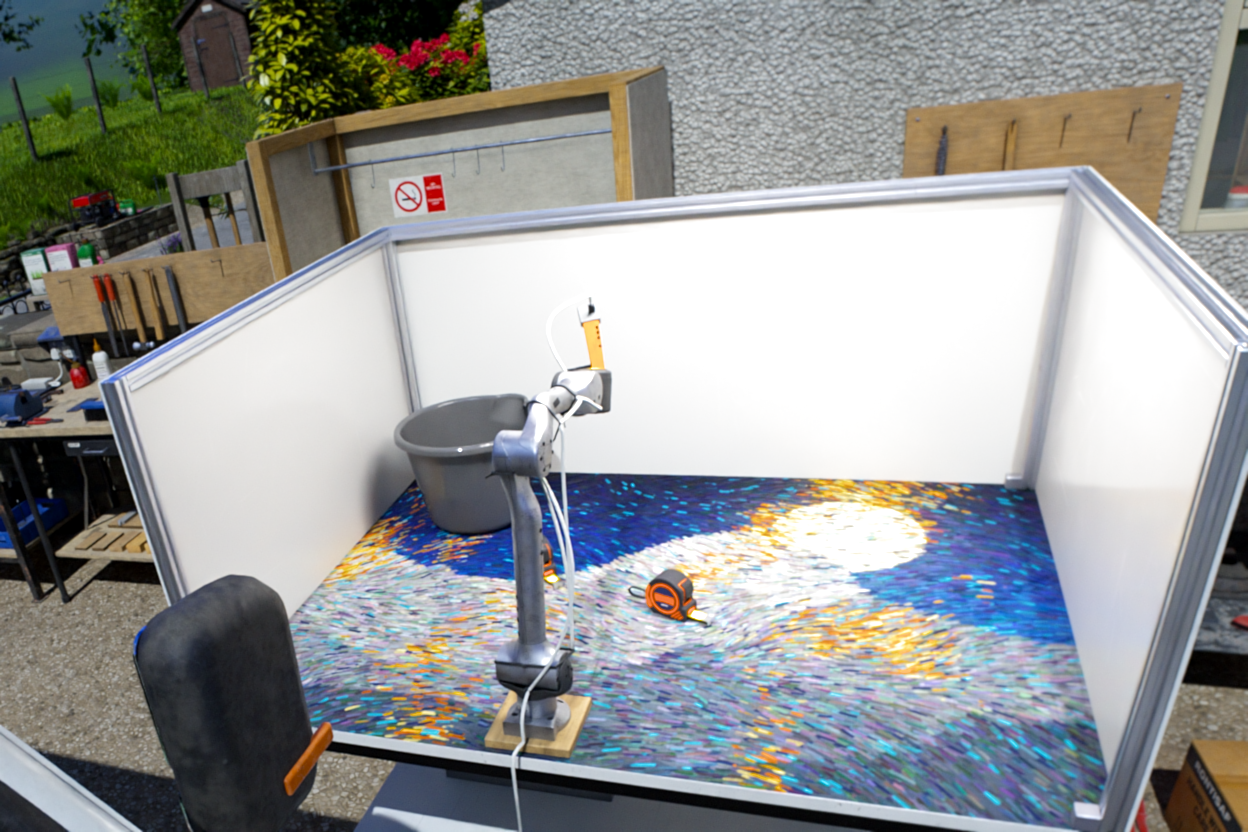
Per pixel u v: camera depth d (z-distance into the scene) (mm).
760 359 2104
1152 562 1169
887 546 1888
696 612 1798
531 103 2906
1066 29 2302
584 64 2849
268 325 1910
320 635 2000
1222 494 932
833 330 2003
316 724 1740
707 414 2225
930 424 2019
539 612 1492
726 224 1980
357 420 2281
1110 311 1449
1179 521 1081
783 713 1526
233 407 1831
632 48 2768
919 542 1878
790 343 2057
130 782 3154
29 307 4953
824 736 1461
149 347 3996
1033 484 1963
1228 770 1998
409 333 2426
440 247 2276
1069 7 2276
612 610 1877
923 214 1811
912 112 2537
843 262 1922
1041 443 1914
